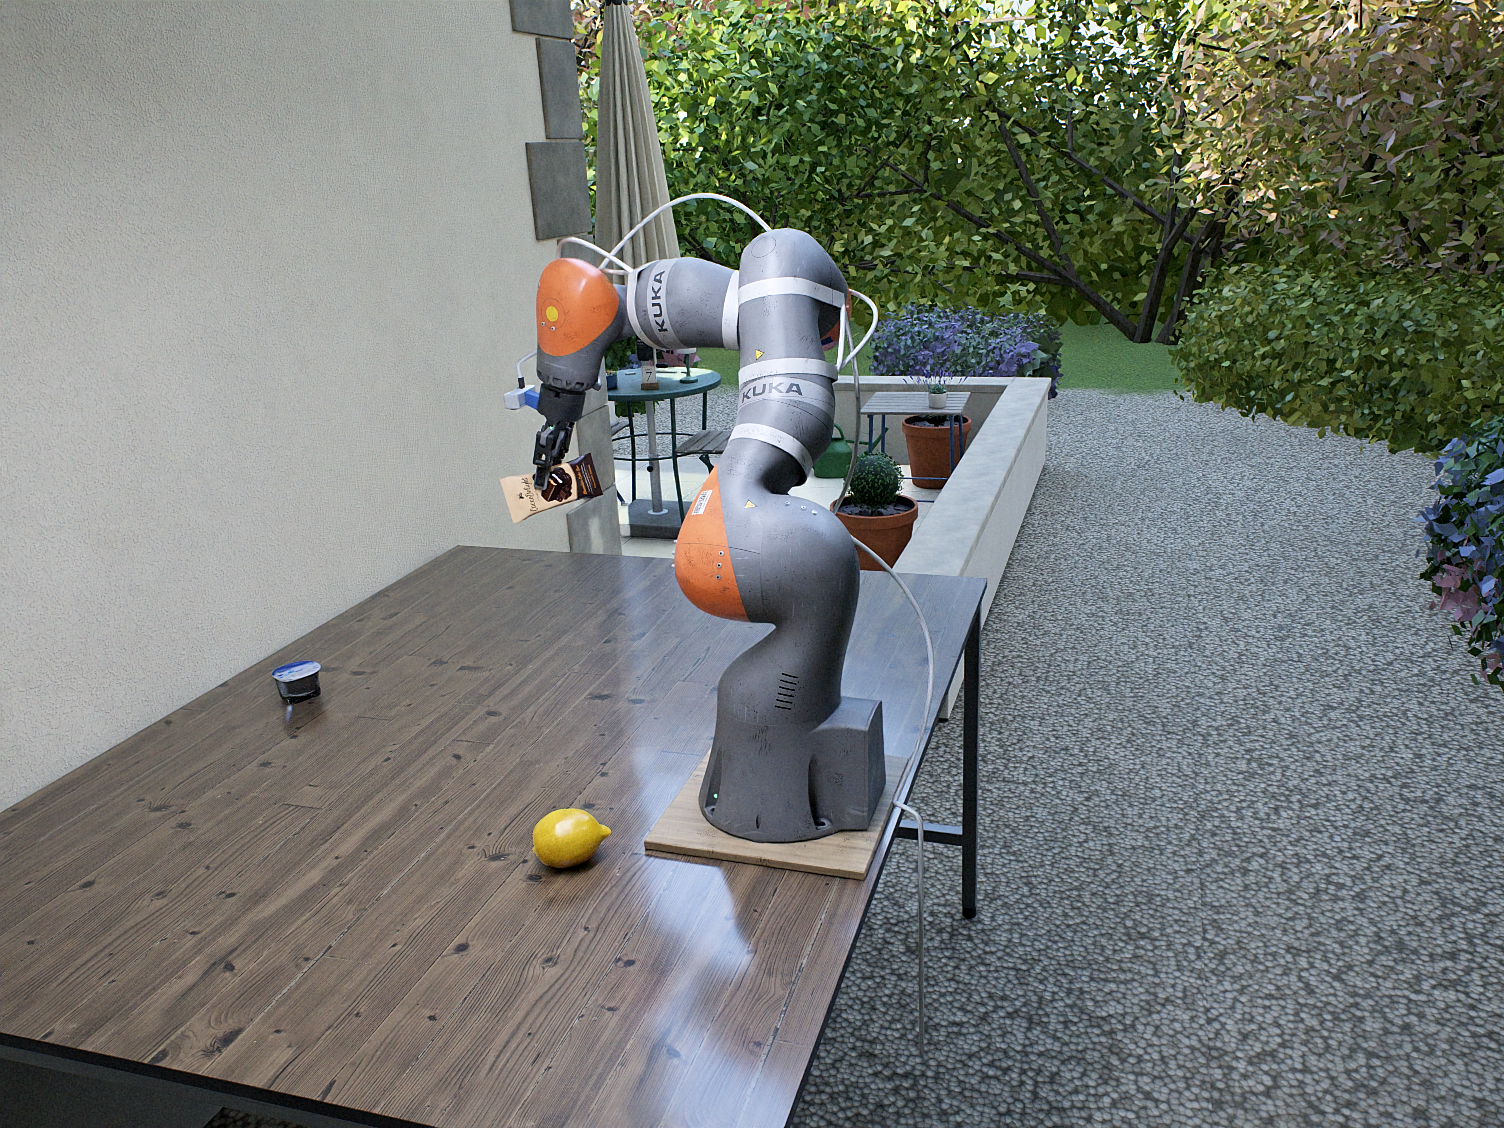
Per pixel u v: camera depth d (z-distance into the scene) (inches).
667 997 51.24
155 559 80.98
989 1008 96.98
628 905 57.61
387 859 62.55
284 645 93.55
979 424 252.37
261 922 57.94
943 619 90.13
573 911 57.39
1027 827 121.90
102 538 76.86
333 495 97.96
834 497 239.07
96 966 55.50
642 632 90.54
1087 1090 88.40
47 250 72.02
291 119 90.88
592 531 143.21
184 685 84.14
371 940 56.10
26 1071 74.55
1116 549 201.86
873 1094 88.88
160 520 81.17
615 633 90.61
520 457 126.58
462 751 73.58
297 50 91.12
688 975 52.53
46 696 73.79
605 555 108.60
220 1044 50.07
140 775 72.84
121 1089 81.60
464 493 116.63
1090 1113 86.36
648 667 84.27
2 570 70.48
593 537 143.57
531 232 125.93
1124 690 150.75
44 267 71.89
